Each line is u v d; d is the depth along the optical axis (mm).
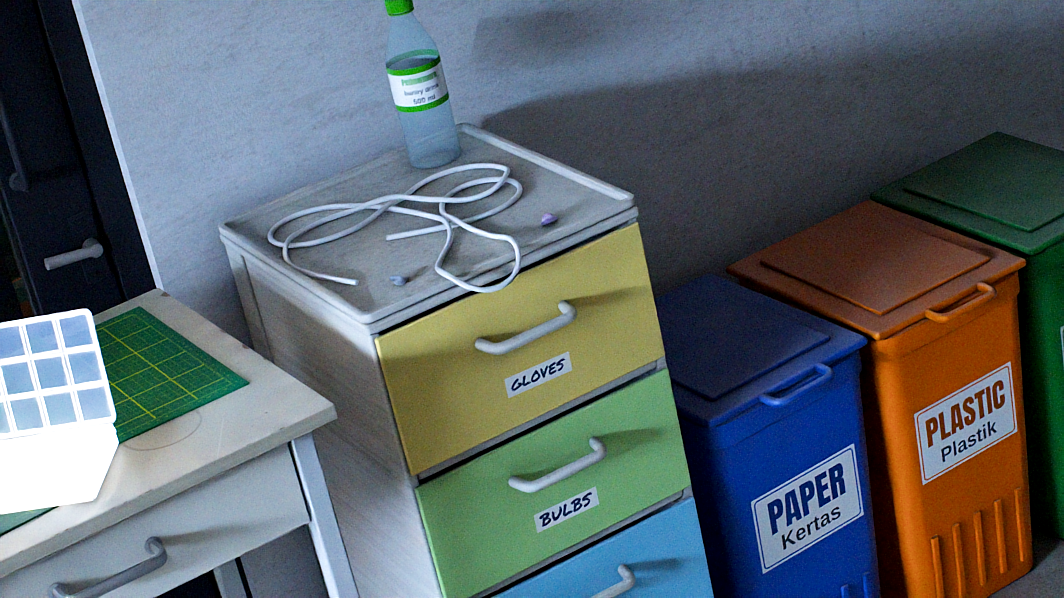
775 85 3170
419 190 2707
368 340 2419
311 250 2610
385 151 2861
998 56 3388
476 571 2561
